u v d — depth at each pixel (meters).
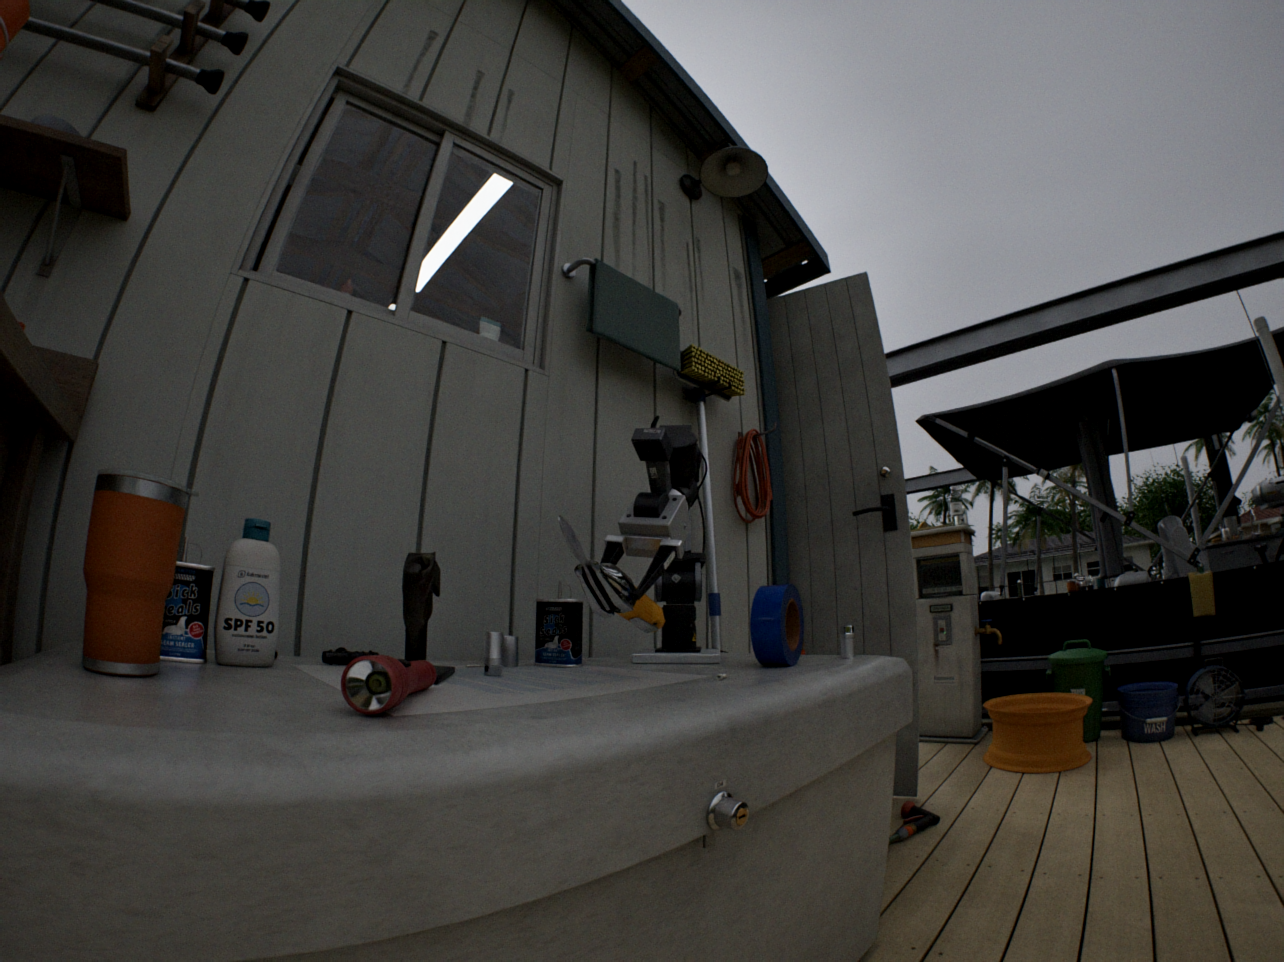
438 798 0.264
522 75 1.308
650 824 0.365
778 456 1.791
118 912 0.131
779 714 0.510
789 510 1.905
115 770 0.160
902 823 1.232
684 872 0.411
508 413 1.089
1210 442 3.454
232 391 0.713
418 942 0.248
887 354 3.092
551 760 0.327
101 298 0.566
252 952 0.168
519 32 1.337
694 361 1.398
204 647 0.444
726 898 0.442
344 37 0.913
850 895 0.623
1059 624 2.453
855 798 0.656
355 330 0.881
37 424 0.423
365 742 0.274
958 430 3.118
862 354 1.856
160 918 0.144
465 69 1.160
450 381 1.006
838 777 0.626
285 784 0.215
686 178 1.746
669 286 1.575
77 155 0.439
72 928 0.112
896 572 1.625
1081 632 2.331
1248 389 2.471
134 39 0.569
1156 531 26.809
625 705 0.452
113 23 0.530
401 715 0.349
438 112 1.081
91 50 0.508
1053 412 3.309
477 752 0.299
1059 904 0.651
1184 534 2.135
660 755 0.387
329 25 0.886
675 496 0.694
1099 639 2.256
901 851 1.059
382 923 0.219
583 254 1.338
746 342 1.829
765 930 0.477
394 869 0.234
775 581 1.644
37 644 0.447
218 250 0.711
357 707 0.330
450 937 0.263
